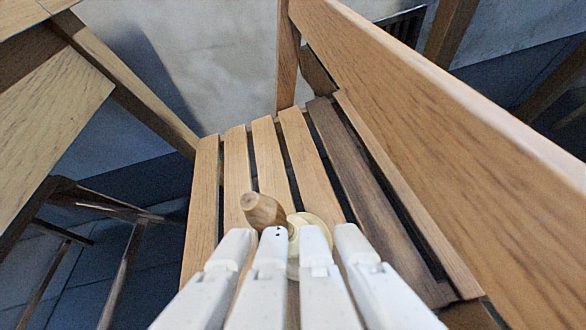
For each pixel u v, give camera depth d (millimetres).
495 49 564
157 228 856
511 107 816
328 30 158
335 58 151
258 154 345
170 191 873
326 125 349
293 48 315
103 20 361
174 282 701
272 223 124
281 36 296
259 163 332
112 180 740
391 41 101
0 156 193
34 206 407
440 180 77
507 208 57
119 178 737
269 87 536
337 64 149
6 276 890
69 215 888
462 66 593
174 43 411
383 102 104
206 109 558
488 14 478
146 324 641
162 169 739
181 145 491
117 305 570
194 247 269
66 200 567
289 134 357
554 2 481
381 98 105
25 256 935
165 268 740
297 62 335
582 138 671
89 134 556
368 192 259
